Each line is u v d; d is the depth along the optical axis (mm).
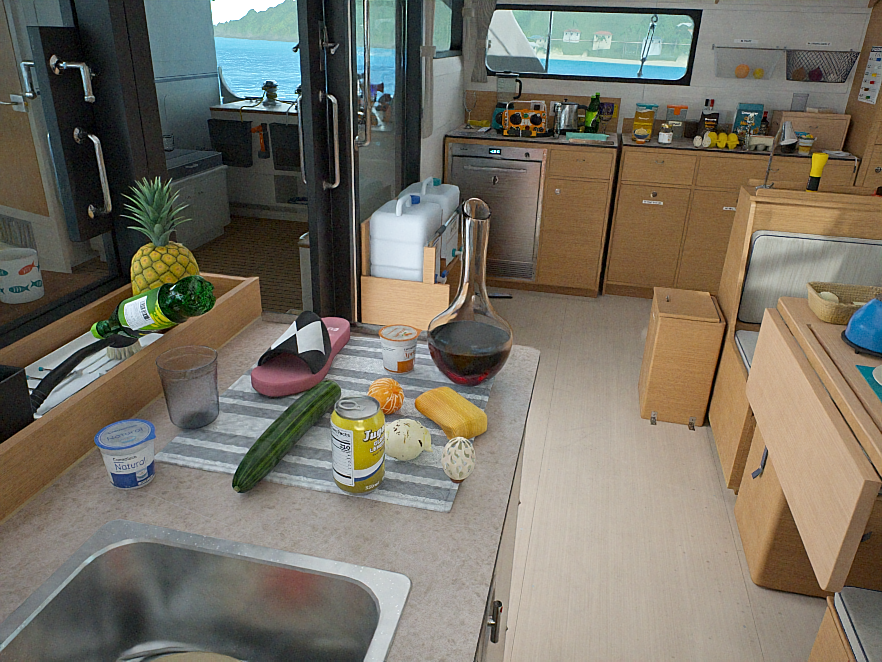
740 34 3750
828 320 1767
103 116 1239
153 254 1174
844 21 3620
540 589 1894
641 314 3799
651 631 1773
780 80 3796
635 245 3890
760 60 3779
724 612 1840
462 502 833
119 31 1186
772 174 3579
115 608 761
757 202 2467
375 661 616
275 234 5008
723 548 2072
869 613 1318
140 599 777
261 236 4949
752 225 2439
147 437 822
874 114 3374
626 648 1721
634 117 3724
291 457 901
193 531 770
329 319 1258
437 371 1141
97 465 878
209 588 760
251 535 767
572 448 2545
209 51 5430
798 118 3634
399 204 2552
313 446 927
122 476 820
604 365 3195
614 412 2799
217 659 747
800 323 1768
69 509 797
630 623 1795
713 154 3604
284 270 4281
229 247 4682
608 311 3824
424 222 2551
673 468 2448
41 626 665
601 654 1702
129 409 975
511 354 1221
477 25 3991
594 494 2295
